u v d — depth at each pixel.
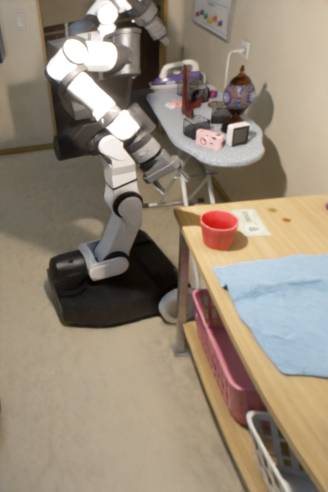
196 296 1.664
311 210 1.389
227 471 1.520
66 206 3.070
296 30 1.794
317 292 1.115
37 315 2.230
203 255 1.296
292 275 1.163
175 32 3.318
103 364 1.915
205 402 1.700
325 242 1.262
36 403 1.815
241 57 2.297
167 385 1.780
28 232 2.880
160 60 3.519
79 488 1.530
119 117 1.174
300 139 1.812
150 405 1.723
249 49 2.197
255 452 1.287
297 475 1.334
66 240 2.728
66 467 1.588
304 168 1.806
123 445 1.616
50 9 4.509
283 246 1.272
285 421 0.881
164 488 1.498
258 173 2.233
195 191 2.576
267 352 0.993
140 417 1.690
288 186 1.946
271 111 2.026
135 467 1.554
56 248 2.676
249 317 1.075
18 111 3.792
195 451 1.570
